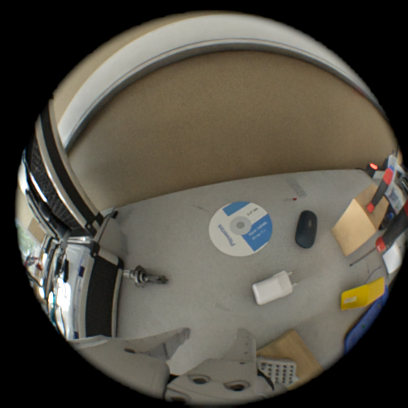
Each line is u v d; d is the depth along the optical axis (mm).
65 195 91
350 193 185
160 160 325
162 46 59
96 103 114
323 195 213
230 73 151
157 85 162
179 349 91
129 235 272
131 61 68
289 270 147
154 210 311
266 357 56
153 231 262
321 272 122
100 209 477
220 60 124
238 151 313
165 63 112
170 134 269
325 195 211
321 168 324
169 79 155
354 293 50
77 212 117
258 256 178
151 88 164
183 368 62
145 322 125
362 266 80
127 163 316
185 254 209
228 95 197
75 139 184
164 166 341
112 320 106
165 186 399
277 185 269
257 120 242
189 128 262
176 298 156
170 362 70
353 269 90
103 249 165
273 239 189
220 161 337
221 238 214
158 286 174
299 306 104
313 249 152
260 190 271
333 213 176
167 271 192
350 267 97
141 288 173
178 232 245
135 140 265
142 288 168
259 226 211
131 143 269
